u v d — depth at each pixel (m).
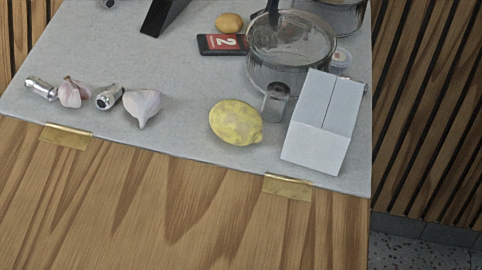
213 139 1.174
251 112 1.134
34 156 1.108
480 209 2.084
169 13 1.394
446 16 1.706
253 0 1.529
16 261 0.944
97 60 1.316
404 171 2.064
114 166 1.107
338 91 1.160
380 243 2.199
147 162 1.120
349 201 1.084
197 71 1.315
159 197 1.063
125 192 1.065
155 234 1.006
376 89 1.909
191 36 1.402
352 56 1.396
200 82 1.290
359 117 1.249
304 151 1.120
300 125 1.093
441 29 1.732
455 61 1.790
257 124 1.131
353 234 1.030
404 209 2.145
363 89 1.178
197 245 0.996
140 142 1.154
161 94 1.182
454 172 2.005
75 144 1.136
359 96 1.154
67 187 1.063
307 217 1.052
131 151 1.136
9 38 2.110
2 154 1.104
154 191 1.072
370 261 2.138
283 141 1.184
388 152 2.020
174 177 1.099
